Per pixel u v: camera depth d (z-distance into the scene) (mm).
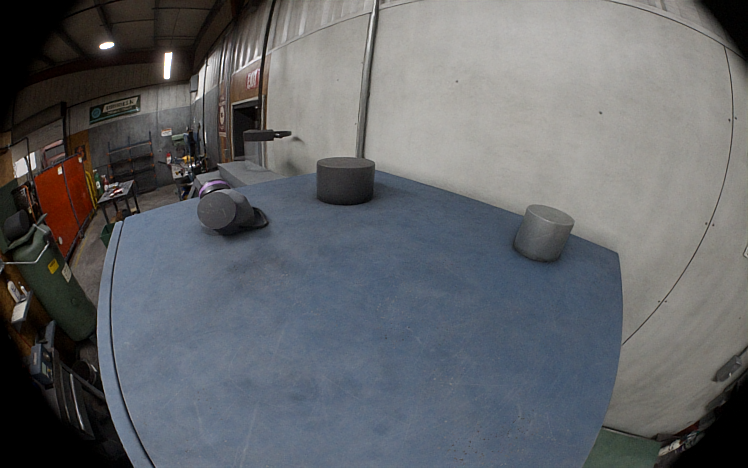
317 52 971
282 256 372
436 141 755
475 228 521
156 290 244
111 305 185
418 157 821
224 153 2402
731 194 172
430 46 628
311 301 289
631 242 437
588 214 511
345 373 199
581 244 483
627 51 271
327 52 928
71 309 752
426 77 687
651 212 381
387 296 312
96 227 2779
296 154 1350
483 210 626
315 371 196
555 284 344
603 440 337
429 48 634
